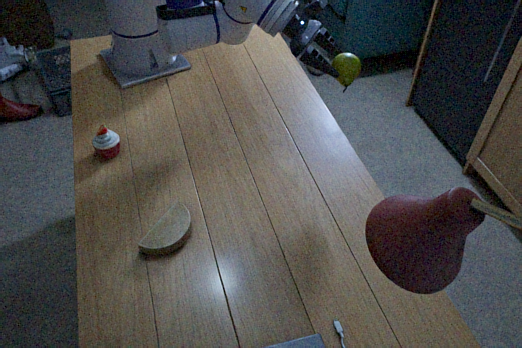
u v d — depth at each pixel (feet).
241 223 3.327
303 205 3.444
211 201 3.471
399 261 1.772
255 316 2.831
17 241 6.254
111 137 3.710
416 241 1.729
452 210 1.608
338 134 3.997
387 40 8.302
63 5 10.969
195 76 4.601
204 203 3.458
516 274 5.900
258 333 2.756
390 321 2.809
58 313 5.529
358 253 3.149
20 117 7.945
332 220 3.346
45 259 6.056
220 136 3.979
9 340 5.299
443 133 7.439
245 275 3.031
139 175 3.658
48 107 8.273
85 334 2.752
